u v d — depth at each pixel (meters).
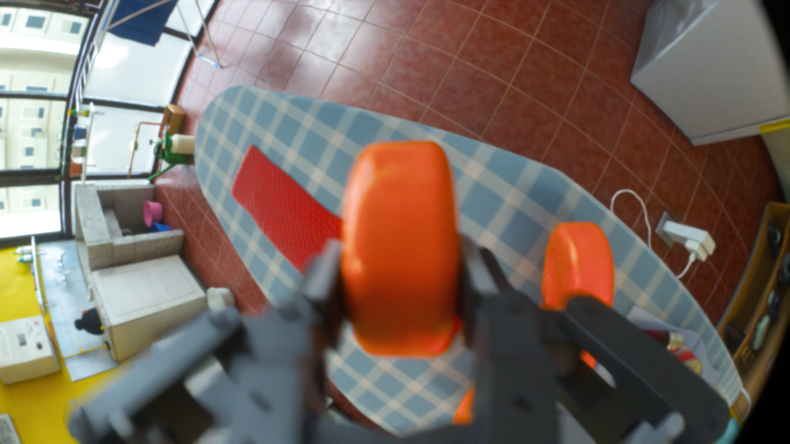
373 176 0.086
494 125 0.998
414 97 1.129
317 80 1.330
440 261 0.073
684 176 0.609
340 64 1.272
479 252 0.089
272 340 0.054
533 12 0.869
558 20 0.825
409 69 1.129
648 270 0.159
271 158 0.330
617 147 0.775
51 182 1.224
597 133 0.812
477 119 1.025
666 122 0.641
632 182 0.750
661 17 0.428
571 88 0.844
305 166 0.309
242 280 1.649
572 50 0.819
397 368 0.273
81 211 1.305
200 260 1.863
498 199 0.225
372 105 1.212
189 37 1.660
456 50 1.036
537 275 0.212
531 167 0.212
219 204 0.381
